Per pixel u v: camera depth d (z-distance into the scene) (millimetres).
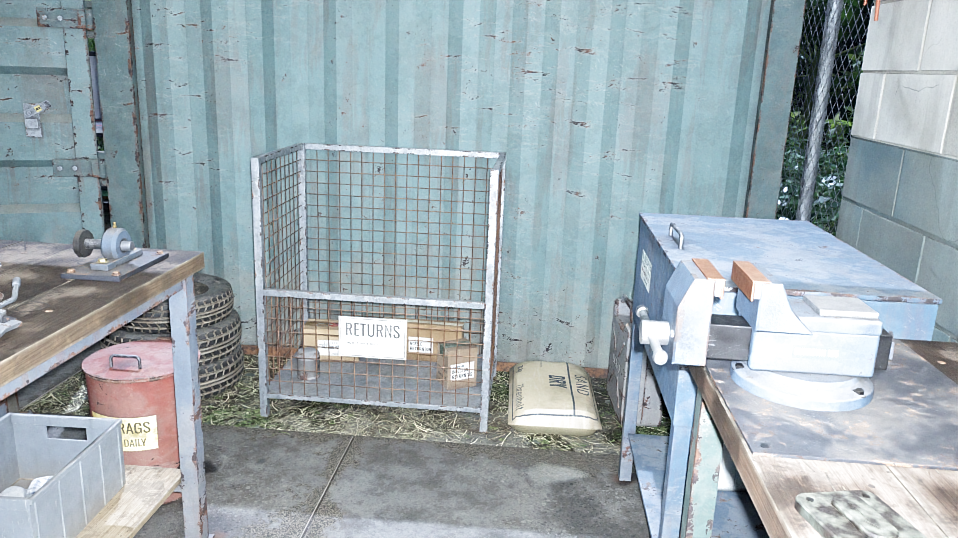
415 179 3403
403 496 2512
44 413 2986
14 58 3333
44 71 3400
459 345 3126
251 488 2524
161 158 3469
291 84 3337
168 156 3464
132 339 3004
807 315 1150
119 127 3441
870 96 2339
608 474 2698
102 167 3510
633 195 3358
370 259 3544
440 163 3405
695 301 1136
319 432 2930
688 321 1145
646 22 3179
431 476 2640
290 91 3345
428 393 3071
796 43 3119
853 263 1894
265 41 3324
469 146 3341
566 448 2881
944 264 1866
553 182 3385
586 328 3507
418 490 2551
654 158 3289
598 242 3414
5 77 3368
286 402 3173
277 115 3376
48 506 1751
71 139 3487
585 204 3363
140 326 3016
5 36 3302
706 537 1513
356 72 3309
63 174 3495
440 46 3278
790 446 1008
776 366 1163
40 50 3359
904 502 895
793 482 929
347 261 3520
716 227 2271
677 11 3133
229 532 2288
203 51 3363
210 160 3480
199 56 3373
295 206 3477
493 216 2759
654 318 2078
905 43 2134
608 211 3393
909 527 819
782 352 1157
